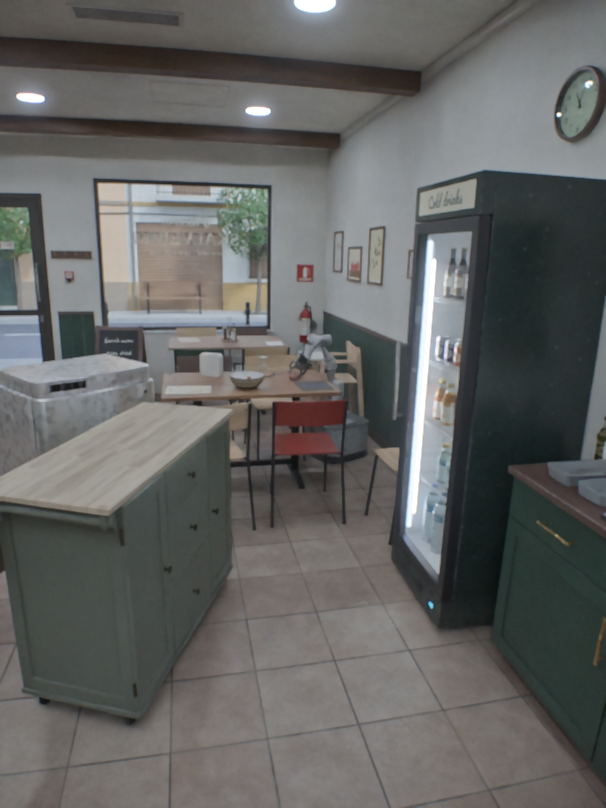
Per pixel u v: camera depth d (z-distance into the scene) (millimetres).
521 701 2046
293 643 2351
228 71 3400
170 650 2060
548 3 2413
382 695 2072
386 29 2970
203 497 2295
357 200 5266
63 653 1852
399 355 2641
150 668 1908
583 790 1682
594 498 1736
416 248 2515
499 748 1840
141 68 3300
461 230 2098
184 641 2199
